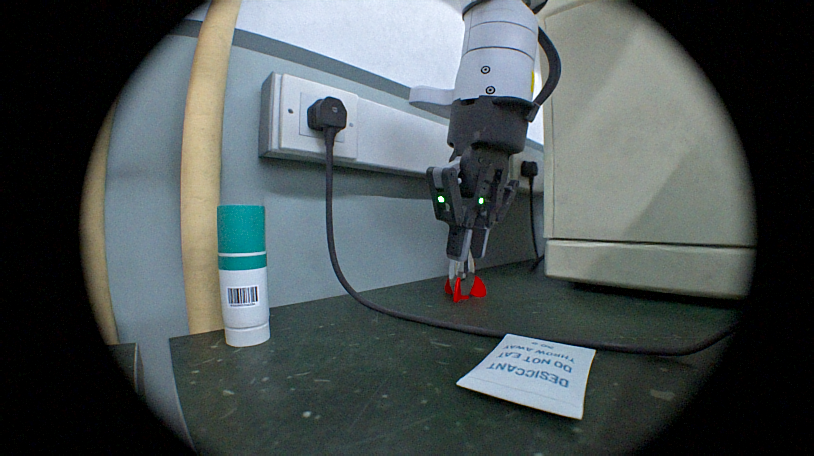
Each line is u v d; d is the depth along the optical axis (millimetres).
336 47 343
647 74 261
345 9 347
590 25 295
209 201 204
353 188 371
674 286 256
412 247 444
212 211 207
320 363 162
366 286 389
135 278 221
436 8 463
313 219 336
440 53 473
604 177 302
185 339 182
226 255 175
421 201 454
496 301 295
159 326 233
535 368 134
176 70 231
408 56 425
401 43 414
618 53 278
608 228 301
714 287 230
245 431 99
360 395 131
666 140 256
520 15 226
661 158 261
